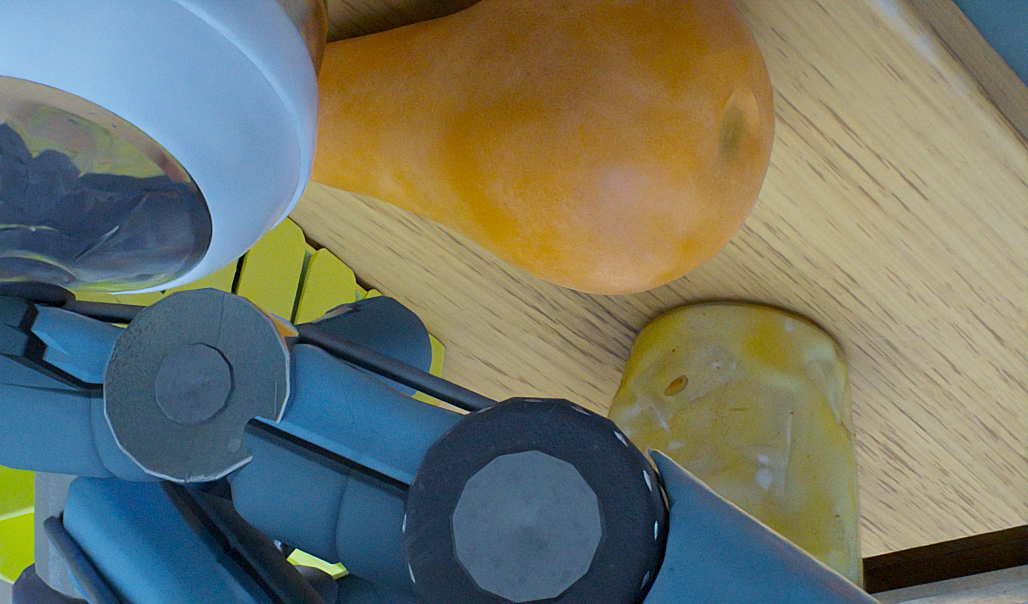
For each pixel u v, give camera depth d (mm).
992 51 384
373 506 157
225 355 162
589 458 152
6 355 168
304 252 453
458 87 329
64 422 166
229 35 239
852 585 153
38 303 172
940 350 451
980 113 376
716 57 322
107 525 180
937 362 455
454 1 375
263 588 166
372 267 465
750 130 337
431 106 337
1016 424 473
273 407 161
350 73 363
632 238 325
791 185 406
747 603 145
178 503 181
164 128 237
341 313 238
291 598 164
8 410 167
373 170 359
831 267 430
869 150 392
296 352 164
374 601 245
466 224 343
